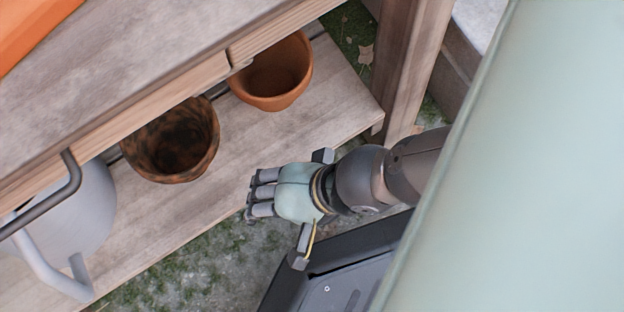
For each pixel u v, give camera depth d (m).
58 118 0.549
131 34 0.566
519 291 0.126
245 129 1.174
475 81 0.210
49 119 0.549
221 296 1.349
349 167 0.857
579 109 0.134
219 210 1.142
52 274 0.868
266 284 1.355
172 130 1.161
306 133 1.173
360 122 1.178
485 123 0.146
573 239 0.128
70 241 1.011
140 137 1.098
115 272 1.117
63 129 0.547
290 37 1.118
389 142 1.325
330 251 1.151
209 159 1.045
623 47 0.137
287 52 1.150
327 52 1.207
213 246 1.372
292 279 1.135
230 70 0.709
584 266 0.126
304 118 1.179
